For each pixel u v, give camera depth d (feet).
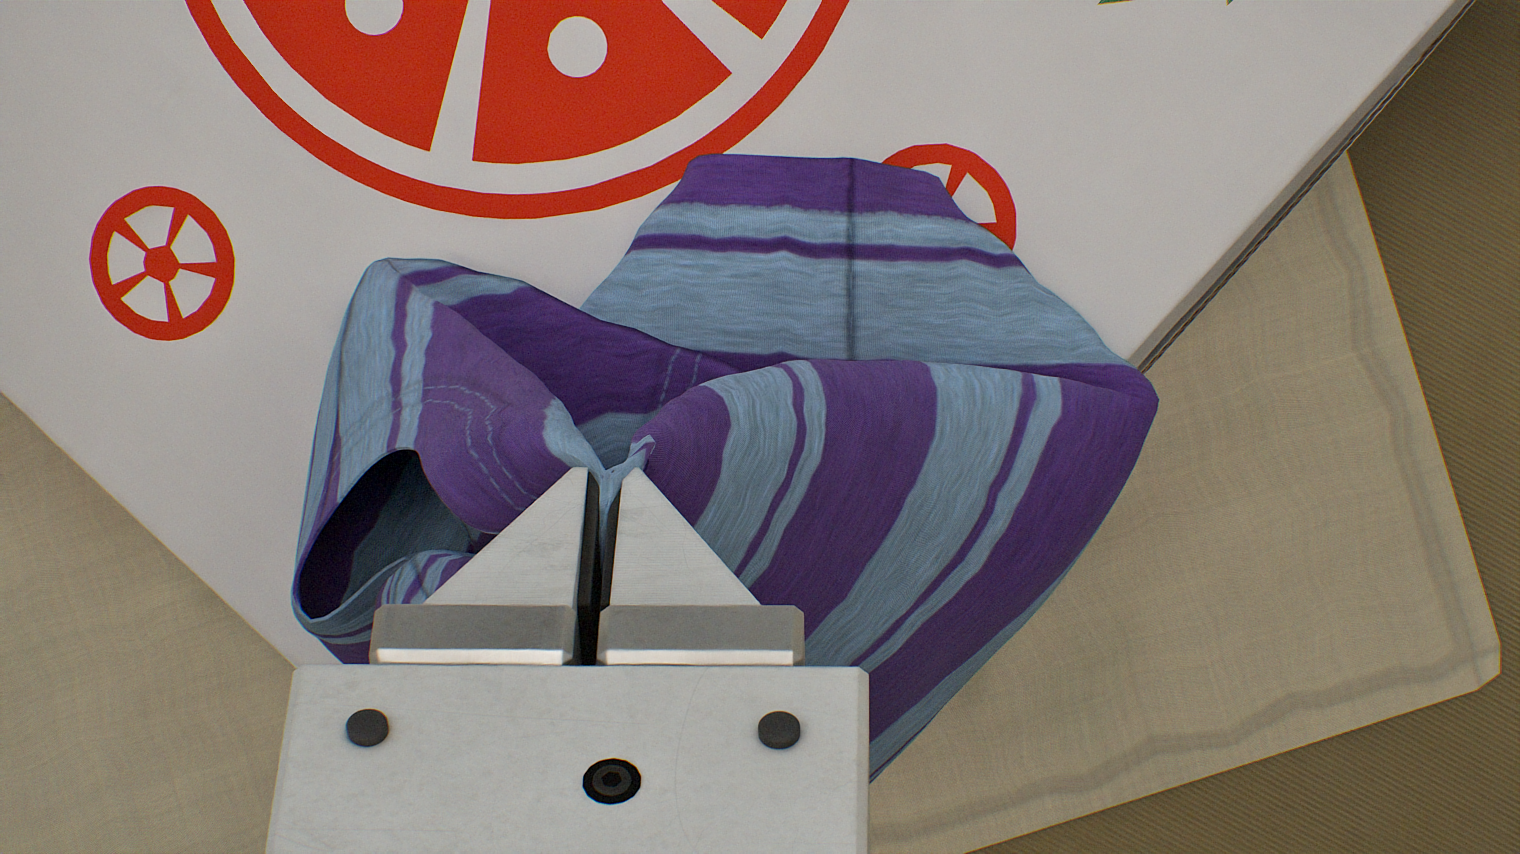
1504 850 2.538
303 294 2.333
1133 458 2.228
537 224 2.298
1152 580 2.544
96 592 2.550
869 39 2.250
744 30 2.260
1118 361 2.238
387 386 2.133
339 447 2.170
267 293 2.338
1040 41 2.236
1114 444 2.215
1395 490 2.545
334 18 2.297
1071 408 2.200
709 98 2.269
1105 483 2.220
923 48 2.246
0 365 2.395
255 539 2.376
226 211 2.333
